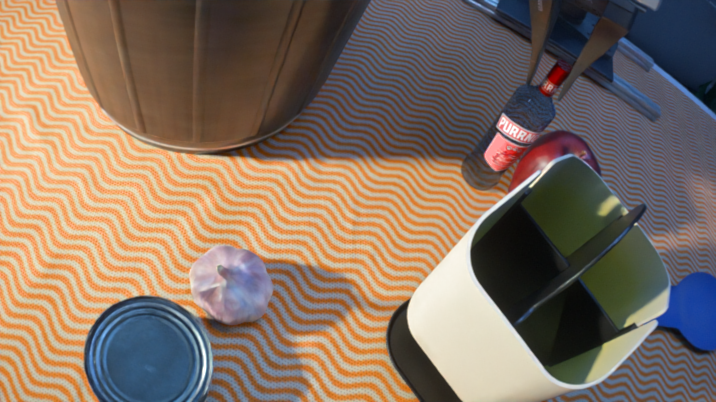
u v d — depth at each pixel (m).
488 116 0.526
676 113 0.690
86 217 0.341
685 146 0.645
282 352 0.334
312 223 0.396
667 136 0.638
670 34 1.246
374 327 0.363
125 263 0.333
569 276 0.232
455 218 0.439
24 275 0.301
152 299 0.297
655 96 0.691
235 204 0.385
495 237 0.313
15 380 0.260
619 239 0.216
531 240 0.289
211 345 0.322
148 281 0.332
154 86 0.302
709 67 1.243
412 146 0.470
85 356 0.262
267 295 0.325
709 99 2.333
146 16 0.243
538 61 0.360
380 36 0.548
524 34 0.643
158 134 0.357
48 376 0.272
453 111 0.514
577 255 0.297
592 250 0.253
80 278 0.316
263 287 0.320
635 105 0.640
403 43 0.553
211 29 0.258
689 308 0.458
